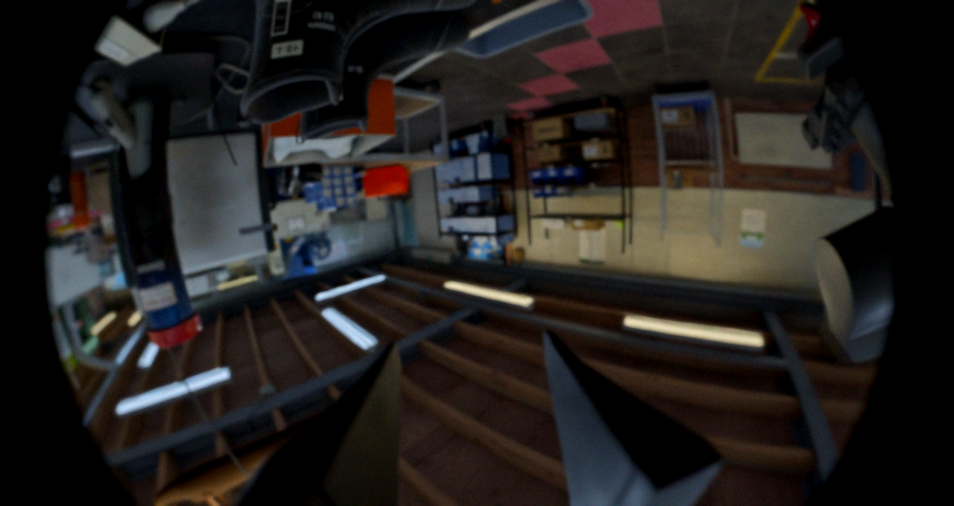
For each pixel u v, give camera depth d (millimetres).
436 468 1545
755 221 2302
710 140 2359
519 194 4715
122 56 102
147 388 1598
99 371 1347
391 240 7470
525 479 1398
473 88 2526
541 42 1597
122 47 92
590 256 4067
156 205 284
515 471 1475
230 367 2570
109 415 967
